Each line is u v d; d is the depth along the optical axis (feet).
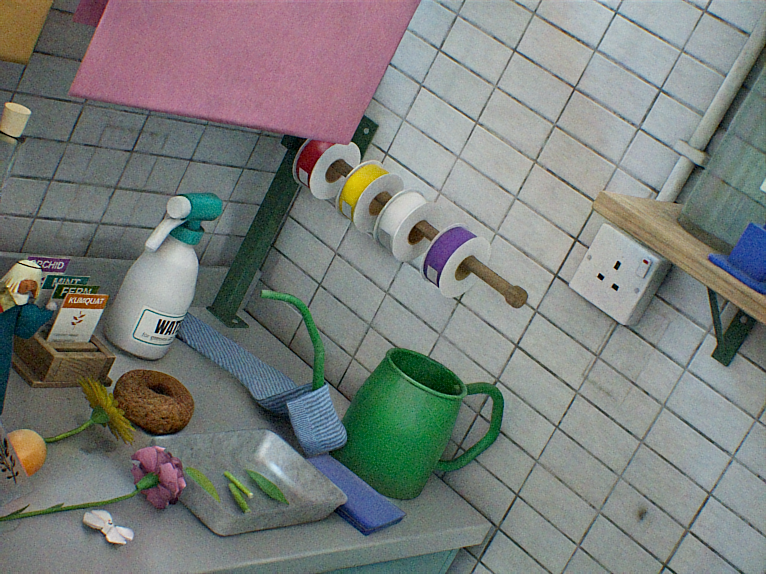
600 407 5.877
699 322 5.643
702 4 5.674
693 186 5.674
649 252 5.681
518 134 6.134
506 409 6.129
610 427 5.849
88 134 5.828
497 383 6.158
